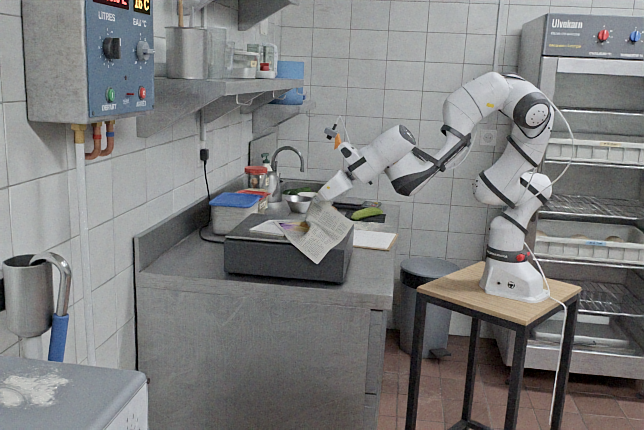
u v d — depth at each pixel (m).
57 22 1.115
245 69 2.041
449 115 1.705
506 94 1.700
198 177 2.188
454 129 1.698
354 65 3.342
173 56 1.574
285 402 1.706
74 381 0.731
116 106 1.255
